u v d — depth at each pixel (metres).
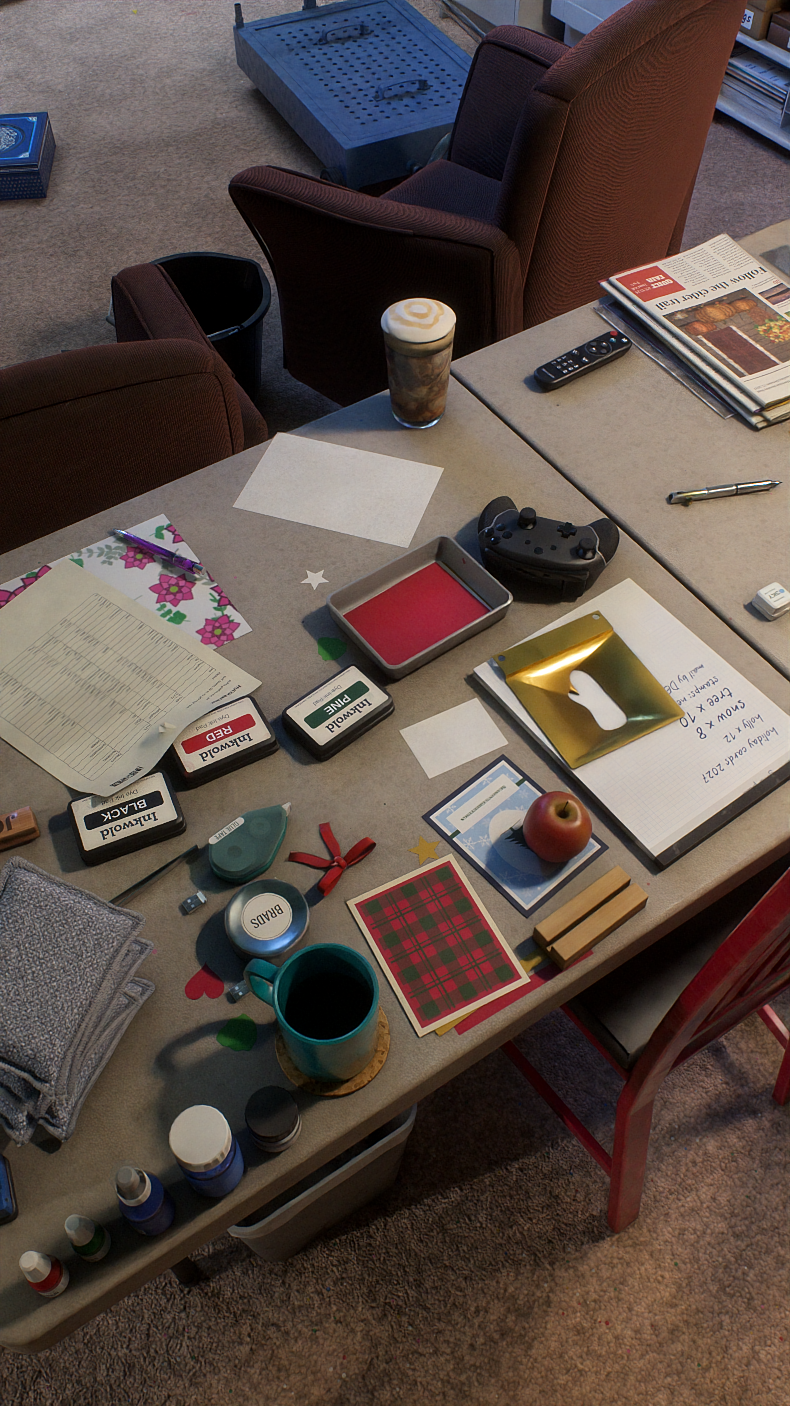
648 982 1.244
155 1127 0.905
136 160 3.248
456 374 1.472
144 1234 0.845
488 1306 1.484
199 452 1.579
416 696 1.158
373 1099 0.916
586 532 1.227
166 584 1.255
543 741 1.109
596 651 1.173
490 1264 1.514
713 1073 1.662
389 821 1.071
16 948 0.807
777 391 1.396
